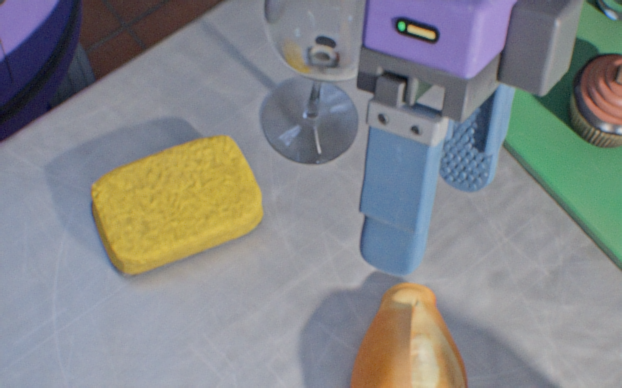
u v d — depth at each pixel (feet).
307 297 2.785
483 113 1.920
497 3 1.571
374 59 1.638
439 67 1.594
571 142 2.942
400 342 2.576
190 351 2.716
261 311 2.764
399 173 1.688
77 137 2.879
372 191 1.726
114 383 2.675
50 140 2.870
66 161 2.855
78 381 2.669
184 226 2.698
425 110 1.647
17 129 3.570
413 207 1.704
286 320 2.761
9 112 3.442
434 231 2.872
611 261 2.884
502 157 2.958
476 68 1.582
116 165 2.862
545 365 2.776
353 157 2.923
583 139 2.945
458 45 1.565
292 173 2.894
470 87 1.595
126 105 2.921
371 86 1.660
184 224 2.700
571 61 3.024
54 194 2.822
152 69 2.962
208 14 3.031
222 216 2.716
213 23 3.022
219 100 2.947
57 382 2.664
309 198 2.875
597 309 2.837
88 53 6.296
